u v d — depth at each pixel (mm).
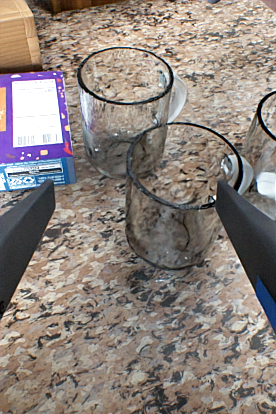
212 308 293
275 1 2610
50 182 163
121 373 261
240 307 295
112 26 534
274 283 99
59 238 322
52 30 518
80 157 380
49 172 339
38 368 260
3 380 254
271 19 574
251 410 253
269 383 264
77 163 375
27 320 279
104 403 249
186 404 252
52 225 329
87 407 248
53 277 300
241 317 291
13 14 402
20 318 279
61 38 507
